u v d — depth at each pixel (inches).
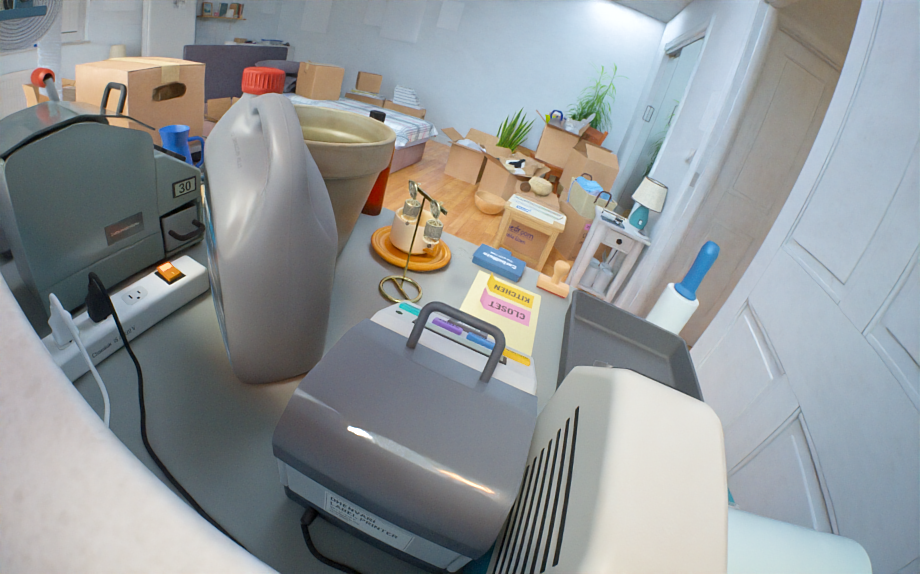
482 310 23.21
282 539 9.72
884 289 11.94
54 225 10.98
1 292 3.12
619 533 4.33
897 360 9.67
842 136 19.47
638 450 5.41
